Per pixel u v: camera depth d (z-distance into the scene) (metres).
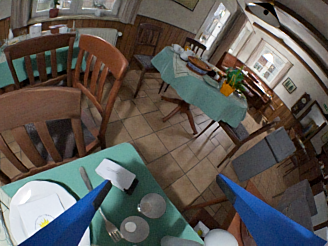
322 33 0.511
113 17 1.237
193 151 1.478
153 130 1.450
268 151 1.125
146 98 1.761
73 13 0.917
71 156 0.517
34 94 0.178
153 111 1.650
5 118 0.142
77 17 0.881
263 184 1.590
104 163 0.283
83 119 0.675
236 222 0.363
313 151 2.385
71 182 0.239
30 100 0.177
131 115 1.461
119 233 0.208
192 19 1.812
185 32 2.015
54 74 0.542
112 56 0.425
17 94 0.148
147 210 0.263
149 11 1.349
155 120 1.559
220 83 1.019
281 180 1.901
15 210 0.109
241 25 2.350
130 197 0.280
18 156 0.623
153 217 0.218
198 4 1.550
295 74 2.670
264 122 3.523
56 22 0.775
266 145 1.159
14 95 0.143
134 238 0.185
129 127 1.344
